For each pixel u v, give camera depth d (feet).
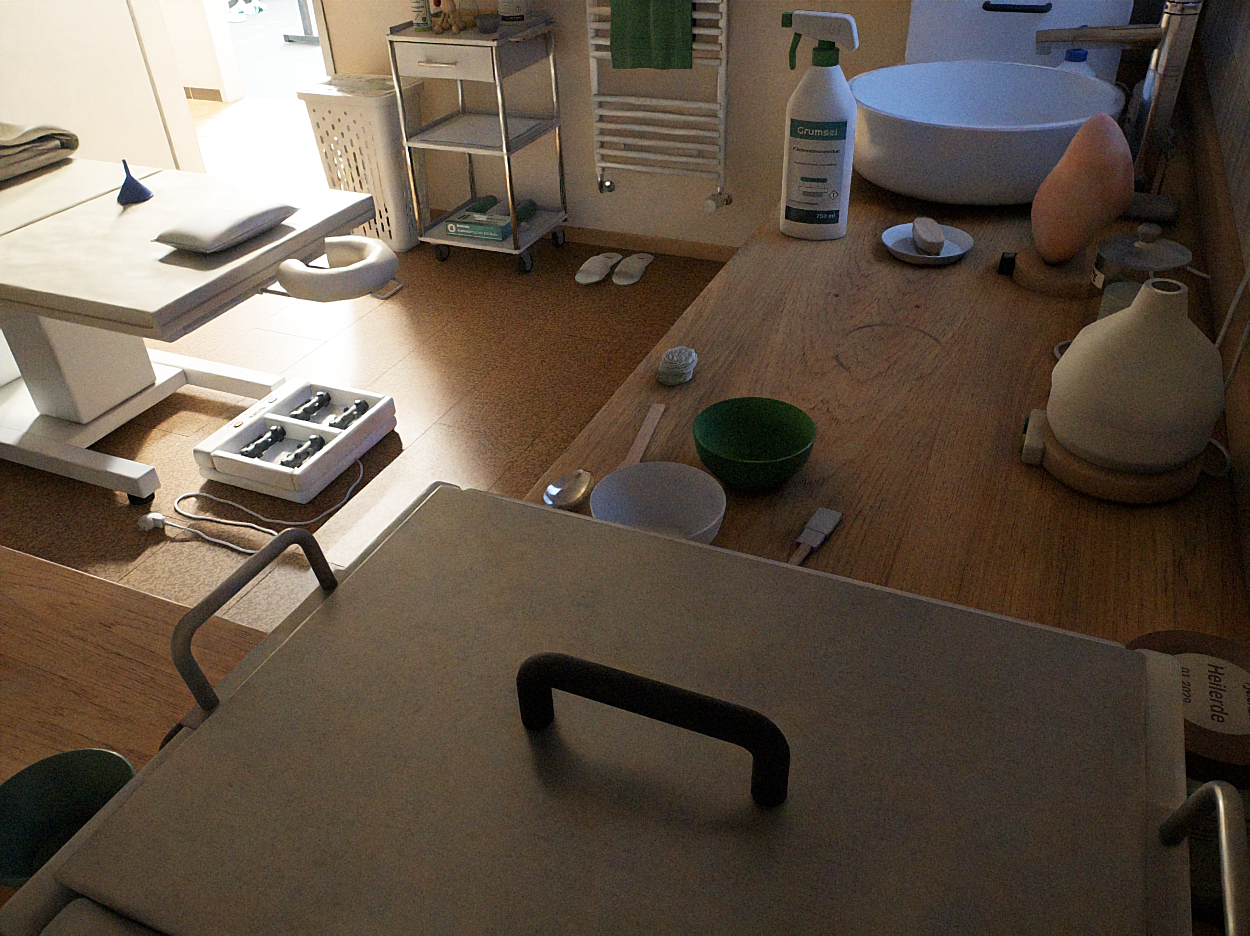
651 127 10.771
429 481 8.054
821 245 4.415
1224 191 4.298
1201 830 1.682
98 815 1.278
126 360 8.676
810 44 9.957
